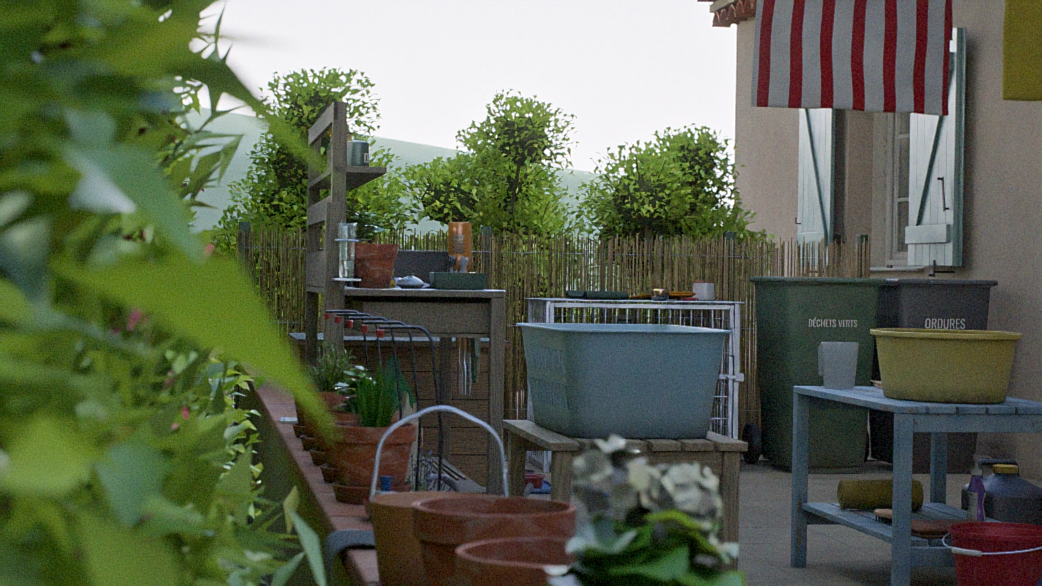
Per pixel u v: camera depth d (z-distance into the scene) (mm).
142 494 854
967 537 4855
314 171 7129
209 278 544
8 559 560
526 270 9430
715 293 9329
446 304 6051
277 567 2385
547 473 8613
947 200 9493
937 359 5188
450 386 7223
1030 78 4100
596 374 3996
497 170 9787
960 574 4911
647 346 4009
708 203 10017
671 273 9286
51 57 1140
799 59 4015
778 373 8857
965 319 8852
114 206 669
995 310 9152
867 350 8783
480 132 9489
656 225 9838
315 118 9342
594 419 4009
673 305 8719
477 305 6068
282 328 9299
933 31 4063
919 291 8806
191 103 3478
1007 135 9047
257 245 9401
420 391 7591
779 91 4017
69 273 537
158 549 560
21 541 917
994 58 9207
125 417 892
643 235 9876
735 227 9691
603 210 9614
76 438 676
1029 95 4101
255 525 2337
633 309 9166
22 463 493
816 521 5936
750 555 6156
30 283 771
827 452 8783
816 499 7761
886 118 11263
